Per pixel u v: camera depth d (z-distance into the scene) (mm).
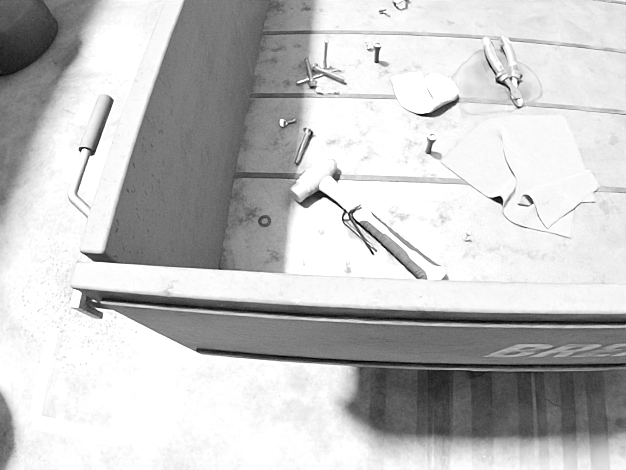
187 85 583
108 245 407
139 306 405
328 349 574
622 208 755
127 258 445
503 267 729
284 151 860
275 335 507
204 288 375
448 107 876
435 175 813
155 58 499
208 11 639
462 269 734
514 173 778
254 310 396
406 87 893
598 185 774
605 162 798
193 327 508
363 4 1027
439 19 989
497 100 875
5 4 1829
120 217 428
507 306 348
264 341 554
